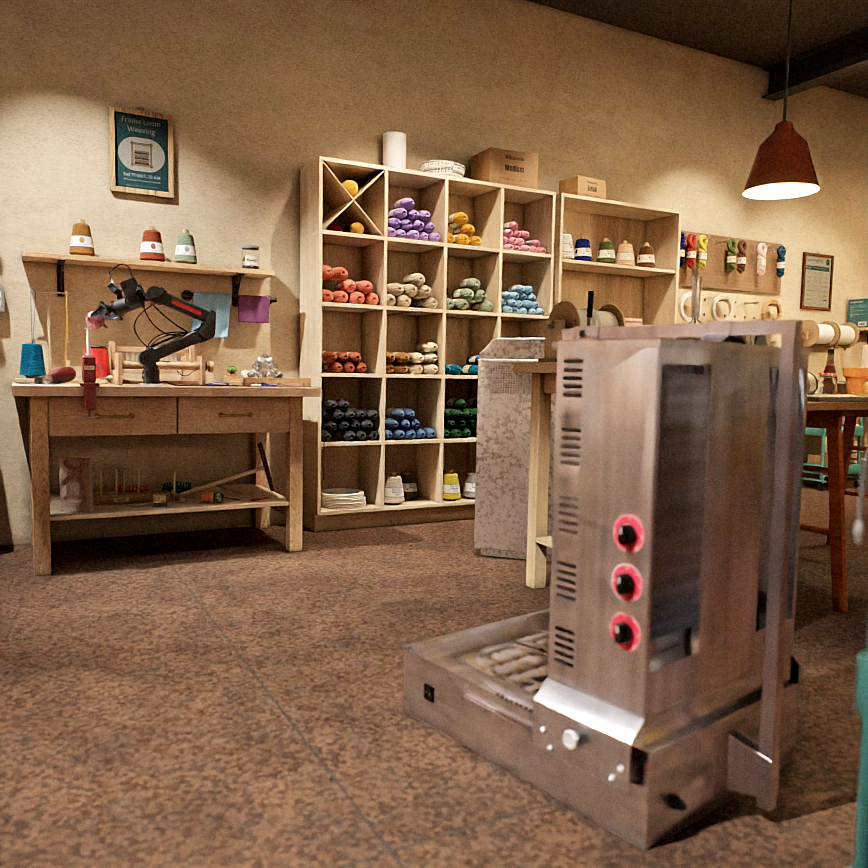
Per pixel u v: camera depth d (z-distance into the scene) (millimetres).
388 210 4293
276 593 2868
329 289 4171
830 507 2790
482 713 1673
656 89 5121
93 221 3621
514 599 2846
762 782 1443
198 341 3237
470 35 4454
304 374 4059
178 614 2605
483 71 4512
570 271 4902
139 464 3801
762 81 5567
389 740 1742
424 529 4084
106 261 3493
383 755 1673
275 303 4051
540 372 2809
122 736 1739
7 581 2967
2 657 2197
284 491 4155
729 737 1491
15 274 3491
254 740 1731
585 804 1457
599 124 4929
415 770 1613
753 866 1318
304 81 4029
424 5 4307
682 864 1320
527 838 1384
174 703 1914
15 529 3573
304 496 4104
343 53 4114
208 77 3807
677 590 1622
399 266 4351
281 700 1942
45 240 3535
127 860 1304
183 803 1476
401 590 2937
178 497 3473
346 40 4116
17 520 3574
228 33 3835
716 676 1487
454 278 4520
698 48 5238
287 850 1338
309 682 2057
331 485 4266
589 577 1430
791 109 5728
